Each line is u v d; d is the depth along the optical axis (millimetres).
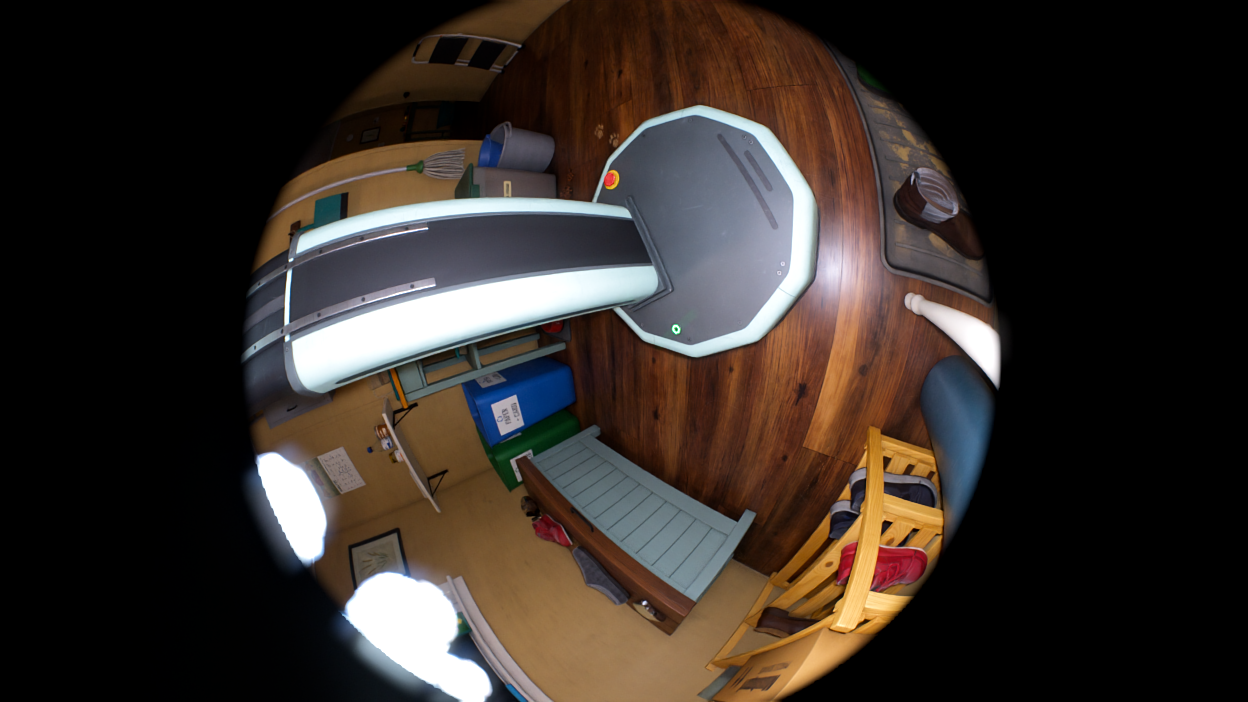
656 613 515
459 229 263
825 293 458
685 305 477
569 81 737
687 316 481
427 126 2206
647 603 531
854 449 465
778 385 606
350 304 167
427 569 737
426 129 2222
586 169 861
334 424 745
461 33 441
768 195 301
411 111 1742
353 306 170
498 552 934
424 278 230
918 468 281
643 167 436
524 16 502
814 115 298
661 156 400
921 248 244
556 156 961
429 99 1120
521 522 1127
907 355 333
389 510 987
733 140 298
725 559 596
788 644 173
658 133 382
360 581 464
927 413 258
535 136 861
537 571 867
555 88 809
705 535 703
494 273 286
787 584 622
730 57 332
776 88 318
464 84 1131
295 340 118
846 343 448
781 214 299
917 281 278
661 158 401
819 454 546
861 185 305
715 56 355
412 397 825
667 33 377
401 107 1660
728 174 331
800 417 575
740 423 722
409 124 1848
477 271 272
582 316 1150
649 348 913
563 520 806
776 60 260
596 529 729
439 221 247
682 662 454
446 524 1029
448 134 2525
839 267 416
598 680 395
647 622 645
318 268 140
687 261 445
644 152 420
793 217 288
